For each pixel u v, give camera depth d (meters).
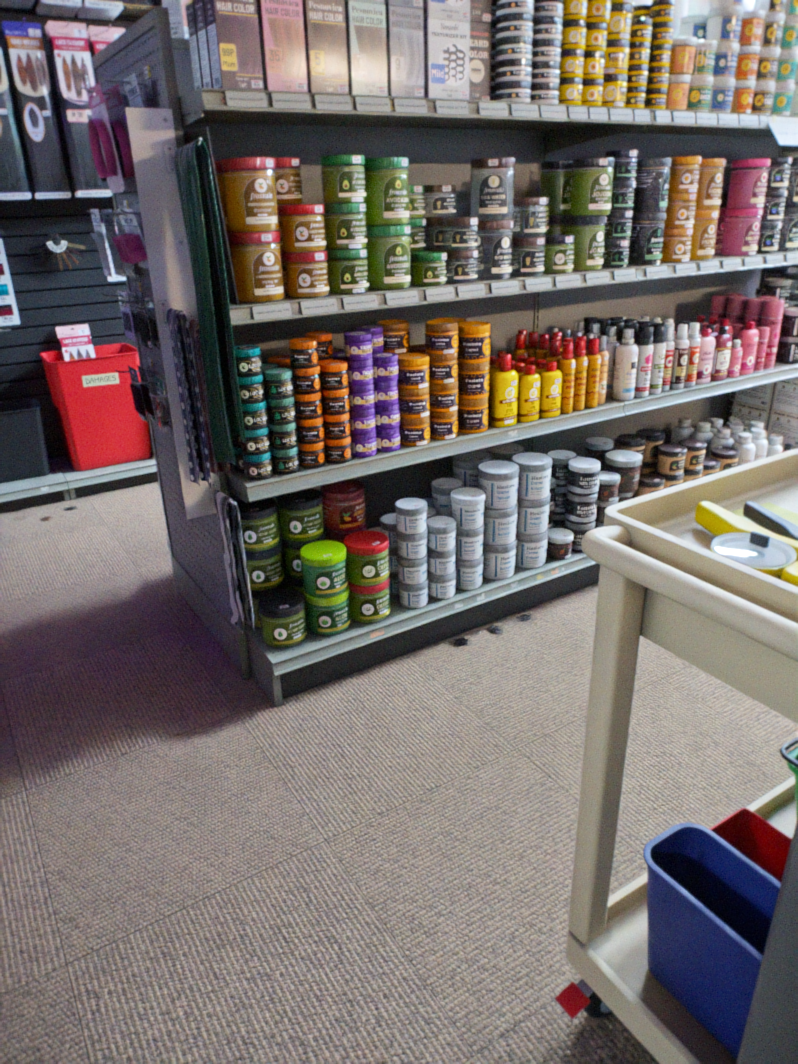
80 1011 1.214
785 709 0.764
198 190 1.424
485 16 1.717
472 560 2.147
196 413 1.628
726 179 2.801
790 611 0.677
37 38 2.914
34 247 3.248
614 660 0.900
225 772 1.721
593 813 1.001
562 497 2.404
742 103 2.164
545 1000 1.211
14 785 1.699
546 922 1.342
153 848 1.522
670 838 1.059
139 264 1.909
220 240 1.428
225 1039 1.168
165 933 1.343
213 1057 1.143
